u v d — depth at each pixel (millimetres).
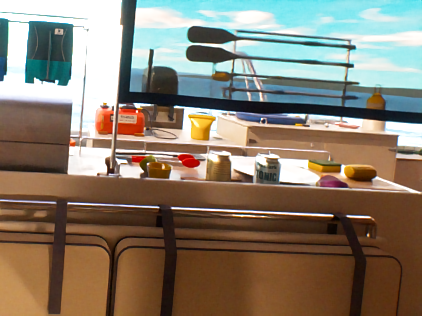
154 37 831
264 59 797
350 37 848
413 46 811
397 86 818
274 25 799
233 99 798
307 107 863
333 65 858
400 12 813
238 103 797
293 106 849
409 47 812
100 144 2381
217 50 805
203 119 2558
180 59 832
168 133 2712
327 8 854
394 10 816
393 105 820
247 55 792
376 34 829
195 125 2544
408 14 810
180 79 833
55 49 2689
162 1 829
